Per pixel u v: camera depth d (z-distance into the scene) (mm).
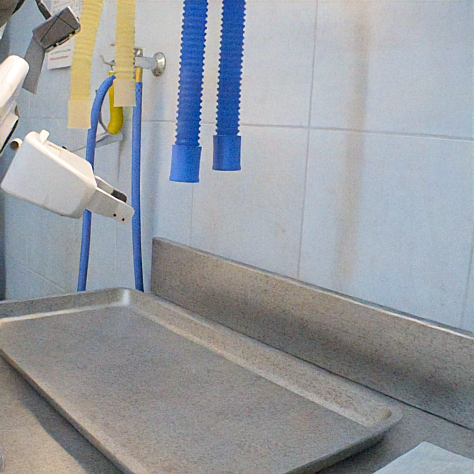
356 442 523
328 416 624
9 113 556
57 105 1387
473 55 601
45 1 1429
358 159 729
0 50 1700
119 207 565
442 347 632
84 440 547
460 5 606
